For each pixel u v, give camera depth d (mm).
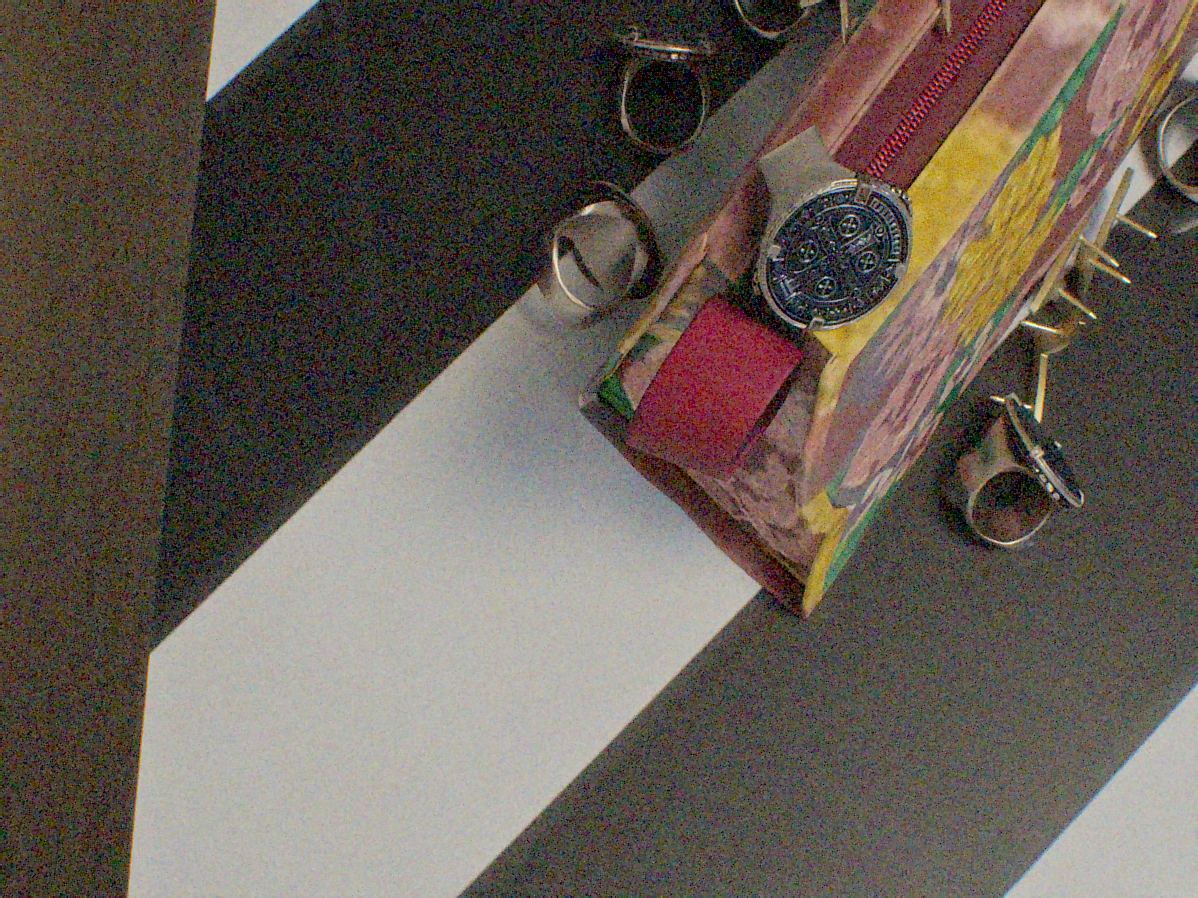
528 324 482
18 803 1335
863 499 437
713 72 496
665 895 457
